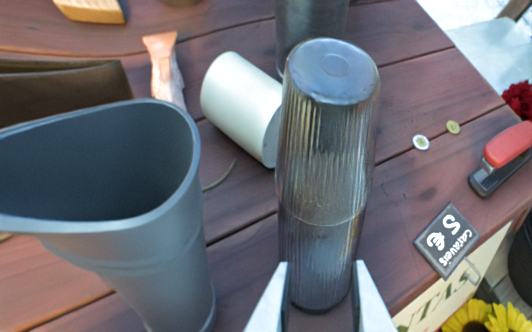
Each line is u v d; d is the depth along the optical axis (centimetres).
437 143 56.7
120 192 24.7
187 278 25.0
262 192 42.5
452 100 64.2
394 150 52.9
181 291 25.0
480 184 53.2
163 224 20.4
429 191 50.6
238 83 40.8
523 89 86.7
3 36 43.5
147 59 47.5
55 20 46.7
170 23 53.0
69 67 33.3
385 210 46.5
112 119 22.4
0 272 30.9
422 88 63.5
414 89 62.6
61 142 21.1
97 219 23.5
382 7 74.6
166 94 39.9
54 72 32.1
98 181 23.1
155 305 24.3
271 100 40.6
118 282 22.0
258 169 44.0
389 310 39.4
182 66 49.0
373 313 16.5
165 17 53.4
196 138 23.1
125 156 24.0
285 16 45.4
